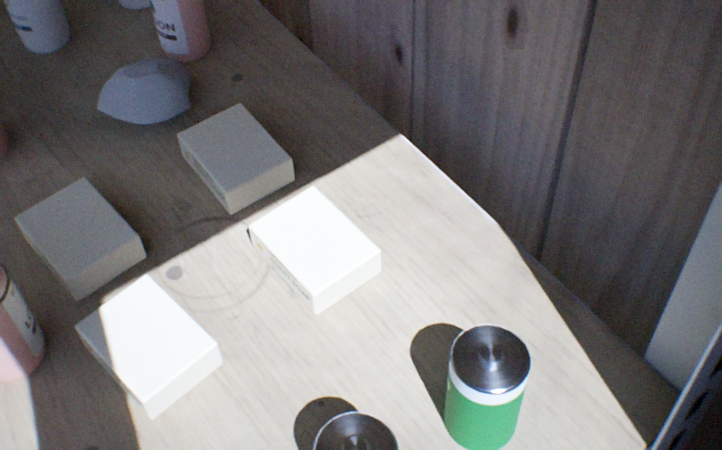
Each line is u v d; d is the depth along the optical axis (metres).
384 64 0.624
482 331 0.367
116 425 0.409
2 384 0.426
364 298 0.450
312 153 0.520
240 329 0.441
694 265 0.359
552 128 0.488
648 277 0.479
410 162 0.512
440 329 0.436
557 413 0.404
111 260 0.455
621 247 0.487
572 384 0.413
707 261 0.351
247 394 0.417
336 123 0.536
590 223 0.501
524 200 0.550
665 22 0.380
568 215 0.517
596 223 0.496
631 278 0.493
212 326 0.443
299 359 0.428
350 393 0.415
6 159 0.528
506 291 0.449
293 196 0.498
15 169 0.522
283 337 0.437
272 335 0.438
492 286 0.452
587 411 0.404
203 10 0.564
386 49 0.610
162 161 0.521
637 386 0.411
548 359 0.422
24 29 0.576
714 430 0.495
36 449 0.403
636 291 0.495
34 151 0.531
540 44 0.461
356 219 0.485
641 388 0.410
